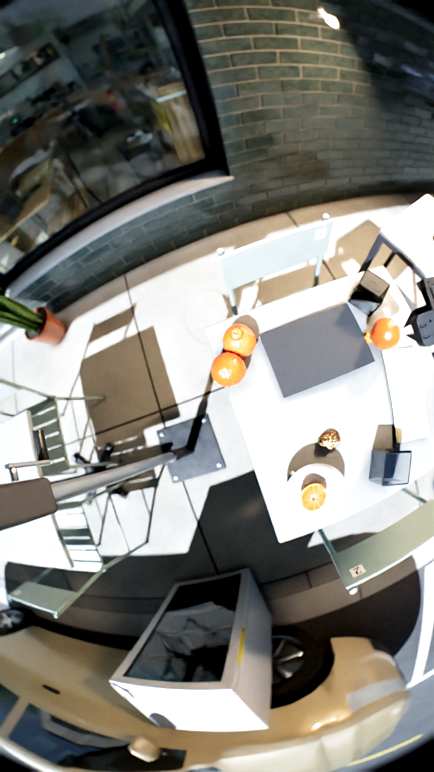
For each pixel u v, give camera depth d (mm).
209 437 1318
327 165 1079
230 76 496
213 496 1261
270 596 1062
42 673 516
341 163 1057
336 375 537
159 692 337
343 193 1343
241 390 598
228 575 1102
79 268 1426
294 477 481
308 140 891
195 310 1482
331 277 1338
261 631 754
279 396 576
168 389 1426
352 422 525
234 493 1241
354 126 748
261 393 587
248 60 408
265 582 1092
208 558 1192
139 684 362
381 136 780
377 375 529
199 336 1445
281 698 403
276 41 286
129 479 1378
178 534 1256
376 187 1270
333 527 1083
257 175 1132
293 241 601
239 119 744
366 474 492
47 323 1447
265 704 326
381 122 667
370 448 502
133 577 1248
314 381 550
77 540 907
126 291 1628
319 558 1059
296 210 1476
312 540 1094
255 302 1411
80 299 1720
